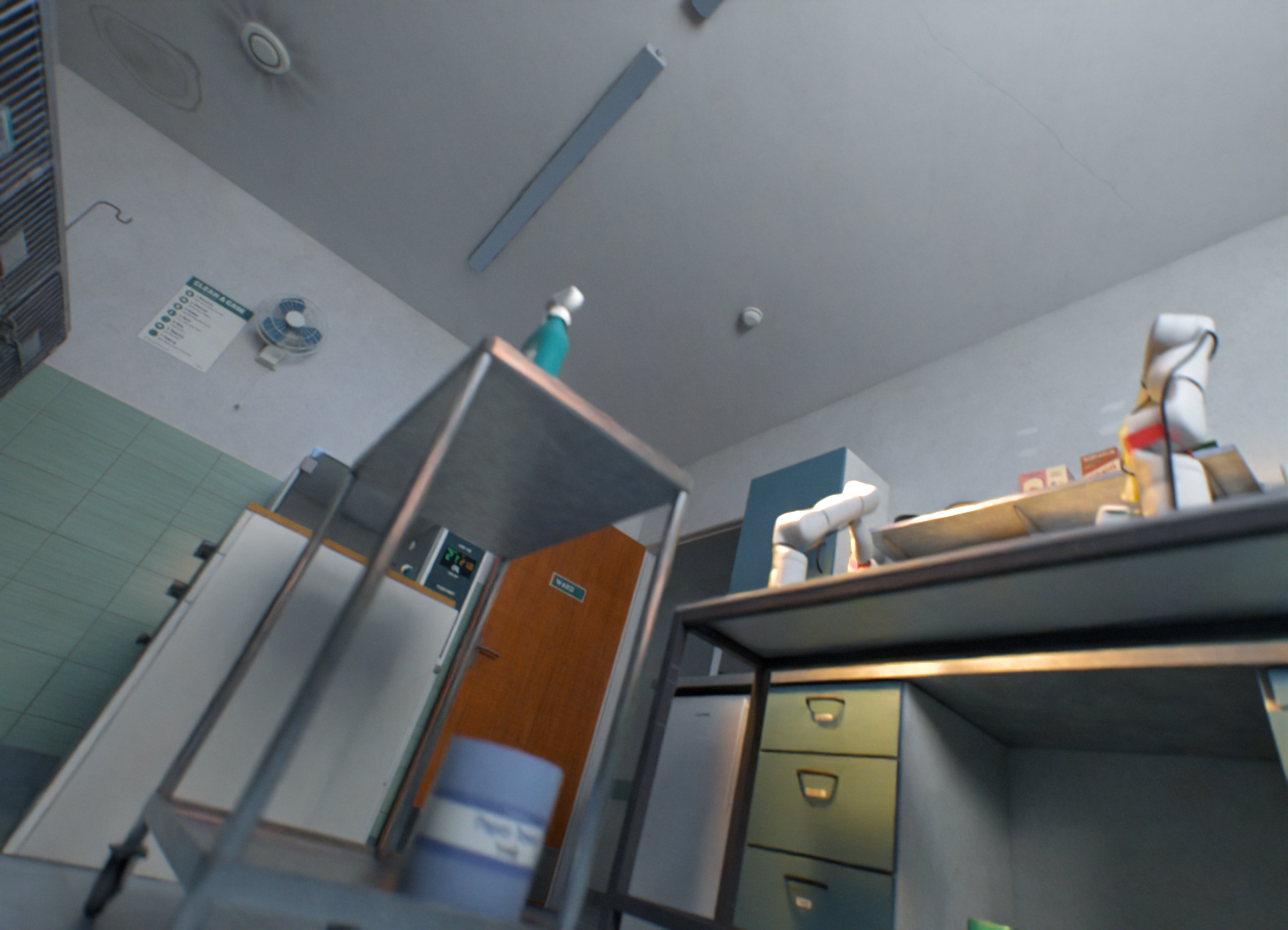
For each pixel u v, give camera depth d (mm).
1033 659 1515
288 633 1630
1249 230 2345
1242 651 1245
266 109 2967
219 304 3193
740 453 4094
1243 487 1872
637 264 3172
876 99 2284
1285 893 1470
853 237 2754
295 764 1567
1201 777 1661
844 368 3399
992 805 1883
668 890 2002
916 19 2064
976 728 1944
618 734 892
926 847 1628
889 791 1630
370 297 3716
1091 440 2369
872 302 3007
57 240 2181
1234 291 2268
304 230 3556
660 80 2416
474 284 3574
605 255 3175
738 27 2206
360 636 1736
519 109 2653
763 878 1767
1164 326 1432
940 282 2827
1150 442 1153
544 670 3614
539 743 3480
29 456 2607
